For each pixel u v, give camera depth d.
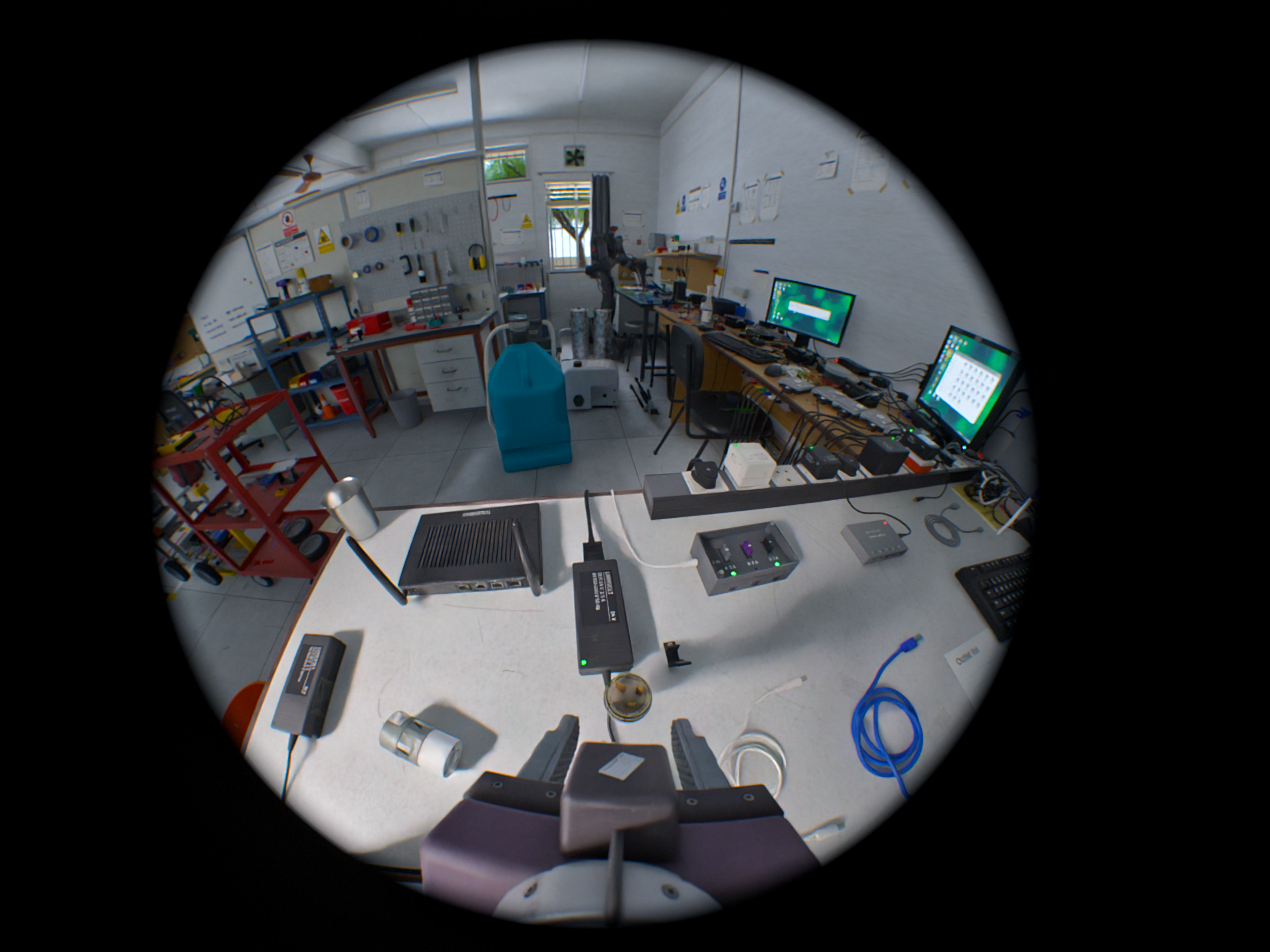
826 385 0.985
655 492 0.441
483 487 1.691
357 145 2.100
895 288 0.830
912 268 0.730
